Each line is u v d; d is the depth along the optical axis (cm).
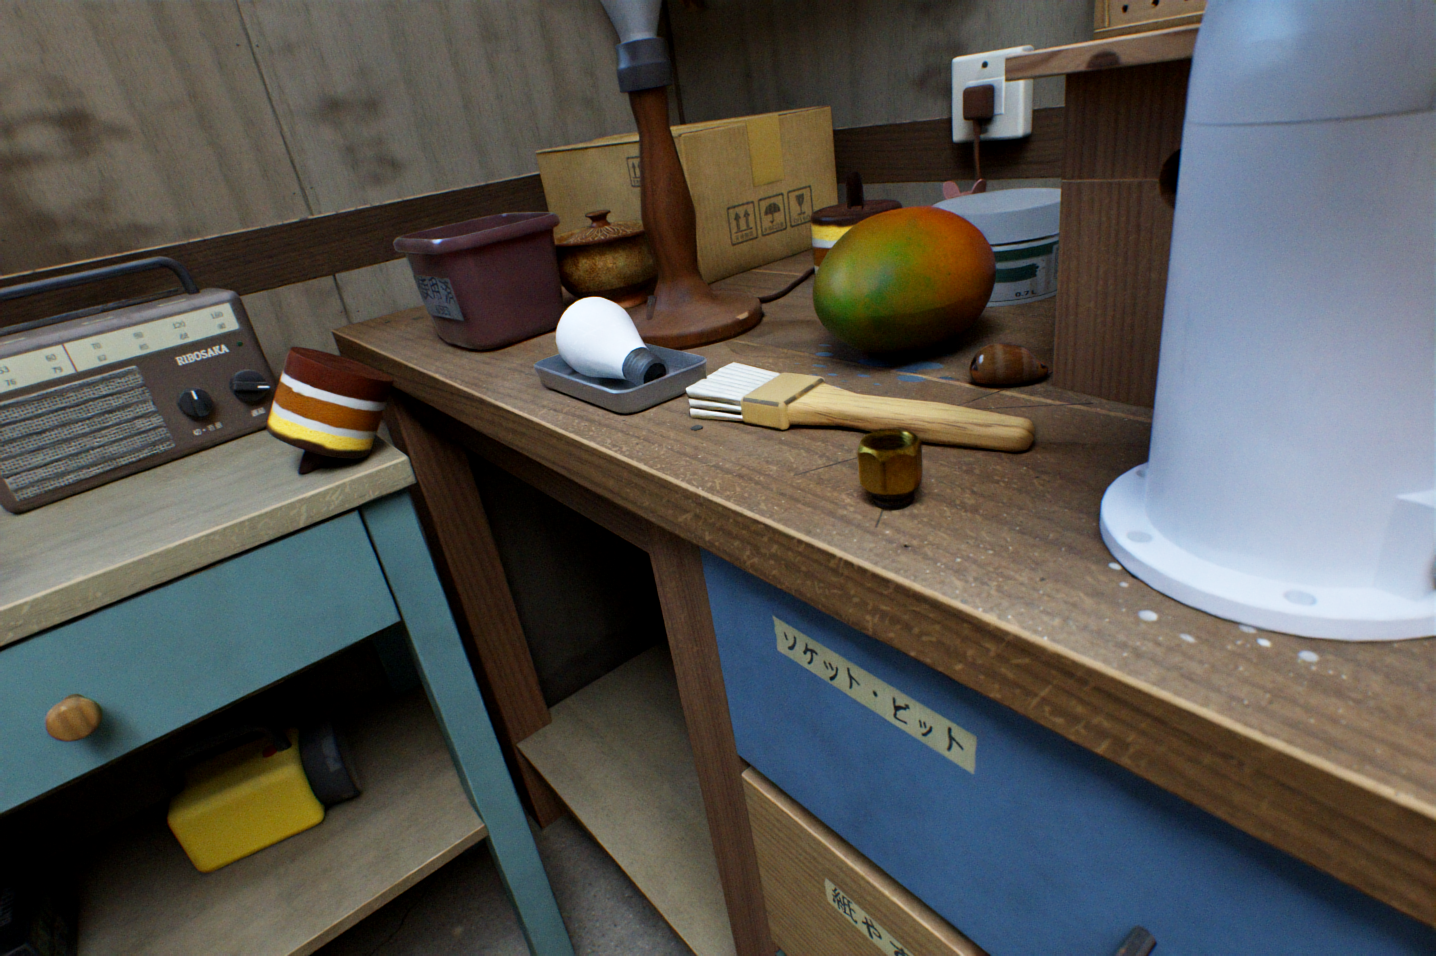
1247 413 24.9
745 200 88.0
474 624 109.1
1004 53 77.3
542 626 129.5
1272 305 23.2
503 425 60.8
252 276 91.0
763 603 43.3
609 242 77.0
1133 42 33.7
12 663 55.7
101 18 77.6
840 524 36.0
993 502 35.7
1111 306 42.0
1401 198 20.5
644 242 80.0
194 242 86.7
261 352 80.8
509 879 90.9
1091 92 38.9
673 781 107.8
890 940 46.9
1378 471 23.7
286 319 94.5
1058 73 36.9
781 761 49.1
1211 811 24.3
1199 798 24.4
